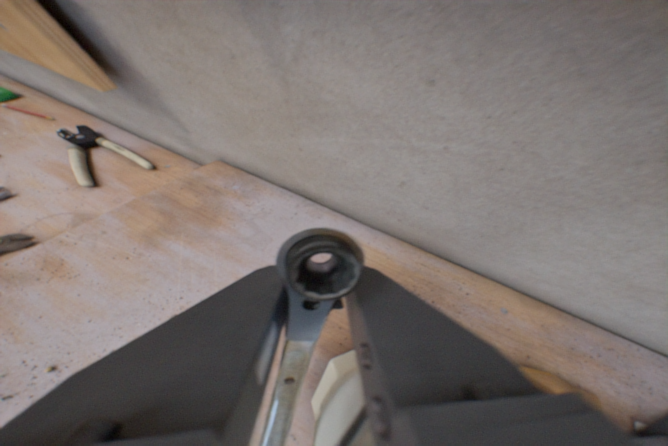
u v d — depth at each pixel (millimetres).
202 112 215
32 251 201
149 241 219
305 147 186
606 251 135
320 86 127
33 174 309
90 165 331
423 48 89
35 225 265
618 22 63
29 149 337
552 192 118
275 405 80
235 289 70
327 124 151
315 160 196
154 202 247
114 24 162
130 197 304
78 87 315
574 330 211
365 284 79
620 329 207
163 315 181
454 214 172
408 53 93
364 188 199
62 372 154
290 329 73
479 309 214
